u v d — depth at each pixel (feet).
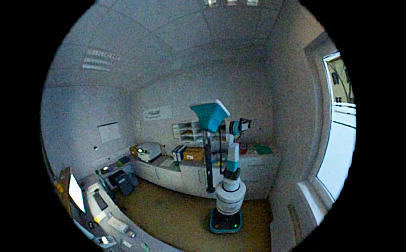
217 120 2.066
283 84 2.508
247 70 4.020
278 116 3.365
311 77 0.939
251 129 4.265
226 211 2.015
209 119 1.975
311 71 0.874
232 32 2.446
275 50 2.180
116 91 5.784
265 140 4.321
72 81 1.537
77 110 2.532
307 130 1.433
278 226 0.949
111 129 5.407
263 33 2.028
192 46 3.503
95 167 3.442
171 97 5.725
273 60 2.666
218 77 4.607
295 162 1.865
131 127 7.429
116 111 5.923
